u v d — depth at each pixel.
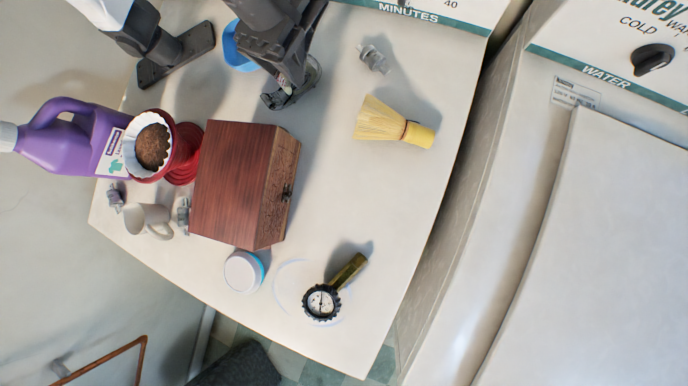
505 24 0.531
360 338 0.365
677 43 0.196
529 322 0.300
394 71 0.373
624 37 0.227
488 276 0.333
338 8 0.395
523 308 0.303
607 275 0.280
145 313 0.882
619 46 0.241
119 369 0.803
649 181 0.272
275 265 0.396
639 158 0.276
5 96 0.341
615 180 0.283
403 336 0.462
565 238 0.296
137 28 0.326
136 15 0.320
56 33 0.381
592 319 0.281
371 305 0.365
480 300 0.334
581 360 0.280
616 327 0.272
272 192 0.324
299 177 0.394
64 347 0.575
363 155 0.377
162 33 0.388
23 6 0.318
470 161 0.462
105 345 0.719
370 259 0.368
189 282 0.428
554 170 0.320
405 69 0.370
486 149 0.388
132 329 0.831
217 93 0.432
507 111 0.339
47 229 0.480
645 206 0.272
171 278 0.437
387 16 0.378
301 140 0.396
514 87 0.336
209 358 1.436
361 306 0.367
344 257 0.376
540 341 0.295
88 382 0.674
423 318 0.396
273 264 0.397
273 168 0.314
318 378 1.295
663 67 0.231
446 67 0.357
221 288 0.414
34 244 0.458
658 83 0.254
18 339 0.453
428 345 0.345
